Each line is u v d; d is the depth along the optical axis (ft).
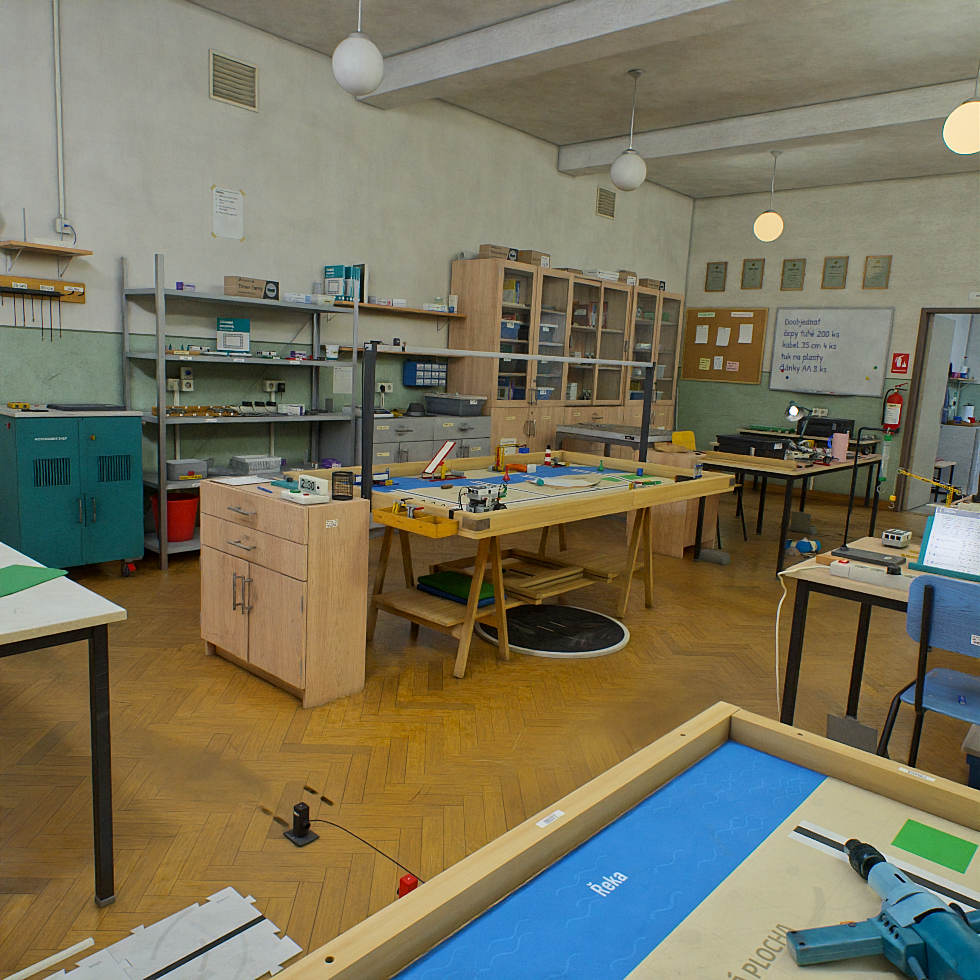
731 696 10.845
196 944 5.813
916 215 25.891
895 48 15.960
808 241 28.205
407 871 6.791
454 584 12.097
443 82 17.250
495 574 11.257
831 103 19.208
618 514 23.758
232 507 10.339
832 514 25.840
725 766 4.315
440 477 13.159
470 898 3.024
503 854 3.212
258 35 16.785
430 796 7.968
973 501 13.702
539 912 3.089
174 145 15.835
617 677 11.287
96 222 14.978
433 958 2.822
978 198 24.722
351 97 18.712
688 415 31.856
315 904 6.324
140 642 11.604
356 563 10.006
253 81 16.903
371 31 16.561
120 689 10.010
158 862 6.728
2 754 8.312
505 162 22.868
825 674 11.842
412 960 2.822
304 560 9.409
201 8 15.822
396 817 7.574
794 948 2.885
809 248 28.203
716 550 19.683
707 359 31.068
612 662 11.849
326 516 9.546
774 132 20.160
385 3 15.201
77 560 13.822
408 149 20.196
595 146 23.644
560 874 3.325
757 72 17.633
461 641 10.975
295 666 9.697
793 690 8.367
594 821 3.642
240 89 17.260
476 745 9.072
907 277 26.222
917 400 26.586
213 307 16.959
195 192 16.294
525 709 10.083
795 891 3.307
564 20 14.790
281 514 9.612
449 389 22.314
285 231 17.958
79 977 5.455
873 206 26.713
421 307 21.327
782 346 29.089
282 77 17.336
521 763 8.723
